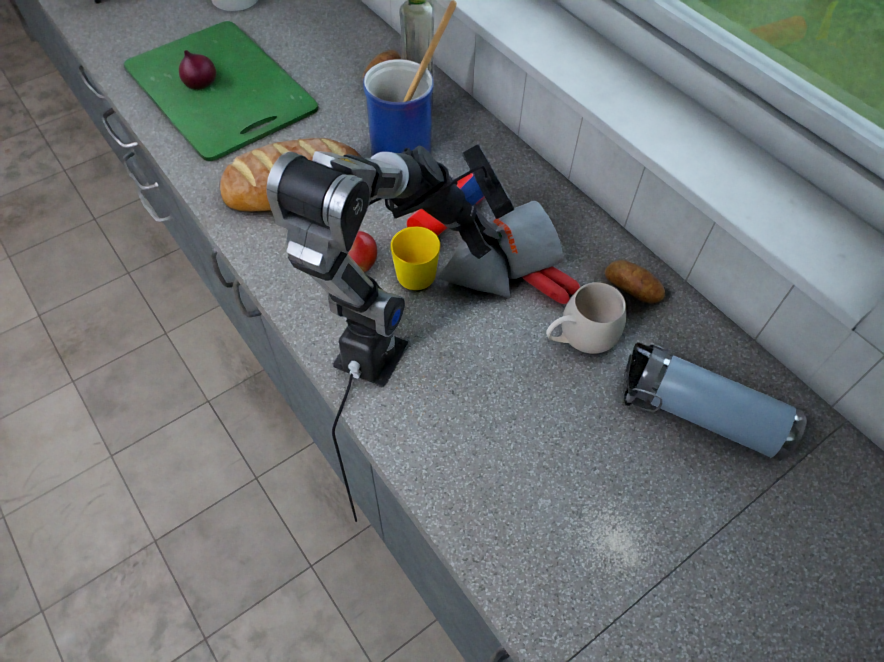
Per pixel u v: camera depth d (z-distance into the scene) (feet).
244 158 4.037
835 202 3.495
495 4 4.404
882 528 3.160
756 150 3.697
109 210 8.175
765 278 3.433
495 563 3.047
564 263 3.984
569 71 4.042
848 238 3.364
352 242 2.492
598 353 3.582
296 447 6.561
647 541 3.111
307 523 6.164
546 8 4.388
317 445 5.981
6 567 5.915
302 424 6.118
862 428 3.402
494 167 4.406
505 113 4.553
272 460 6.486
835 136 3.402
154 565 5.943
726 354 3.662
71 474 6.380
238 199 4.040
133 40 5.073
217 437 6.605
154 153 4.428
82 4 5.311
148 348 7.138
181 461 6.466
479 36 4.368
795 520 3.174
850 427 3.438
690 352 3.665
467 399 3.491
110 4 5.317
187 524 6.142
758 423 3.175
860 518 3.184
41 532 6.083
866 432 3.394
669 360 3.332
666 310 3.813
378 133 4.163
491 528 3.132
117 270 7.687
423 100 3.977
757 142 3.718
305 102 4.668
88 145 8.775
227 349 7.146
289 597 5.817
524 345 3.673
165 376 6.960
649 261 4.002
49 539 6.051
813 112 3.434
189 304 7.450
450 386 3.530
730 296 3.694
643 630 2.905
